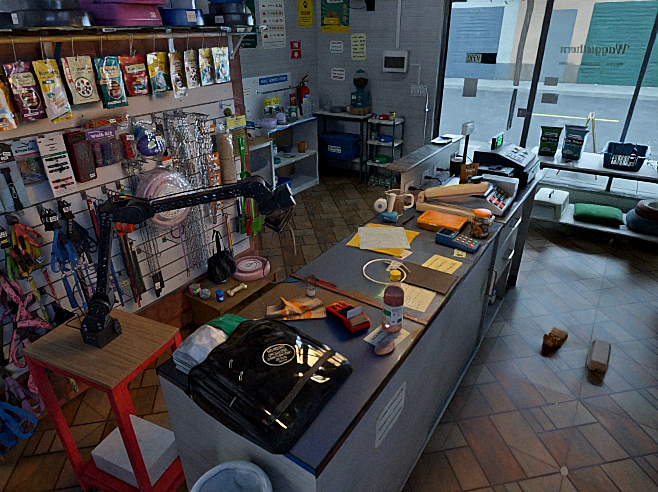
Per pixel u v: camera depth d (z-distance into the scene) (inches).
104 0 73.67
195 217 106.24
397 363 51.42
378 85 206.00
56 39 67.25
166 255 103.30
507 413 88.52
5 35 68.51
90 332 59.28
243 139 105.81
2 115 63.64
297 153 207.75
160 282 102.47
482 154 107.92
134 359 57.98
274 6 185.92
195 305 113.37
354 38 203.77
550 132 157.40
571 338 109.26
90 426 87.27
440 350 72.05
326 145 219.00
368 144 221.57
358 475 50.27
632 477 75.65
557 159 156.79
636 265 141.51
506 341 108.62
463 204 92.22
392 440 58.77
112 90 75.80
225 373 44.74
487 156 107.38
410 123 204.12
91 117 80.99
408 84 197.42
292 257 150.22
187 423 52.21
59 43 71.01
